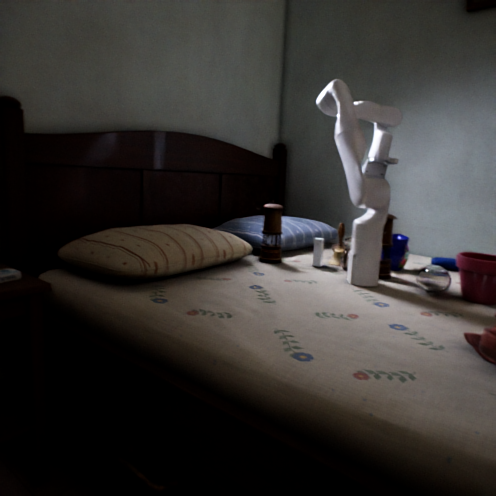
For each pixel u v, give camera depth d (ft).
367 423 1.958
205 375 2.598
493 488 1.622
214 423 2.406
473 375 2.303
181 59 5.648
